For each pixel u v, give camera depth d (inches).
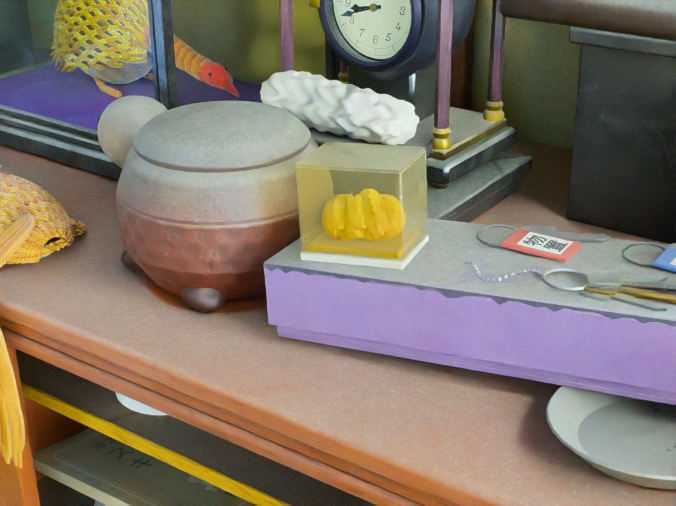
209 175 26.51
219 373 25.14
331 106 30.72
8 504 35.79
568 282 23.47
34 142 38.13
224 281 27.32
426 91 33.62
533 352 23.12
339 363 25.49
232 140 26.86
